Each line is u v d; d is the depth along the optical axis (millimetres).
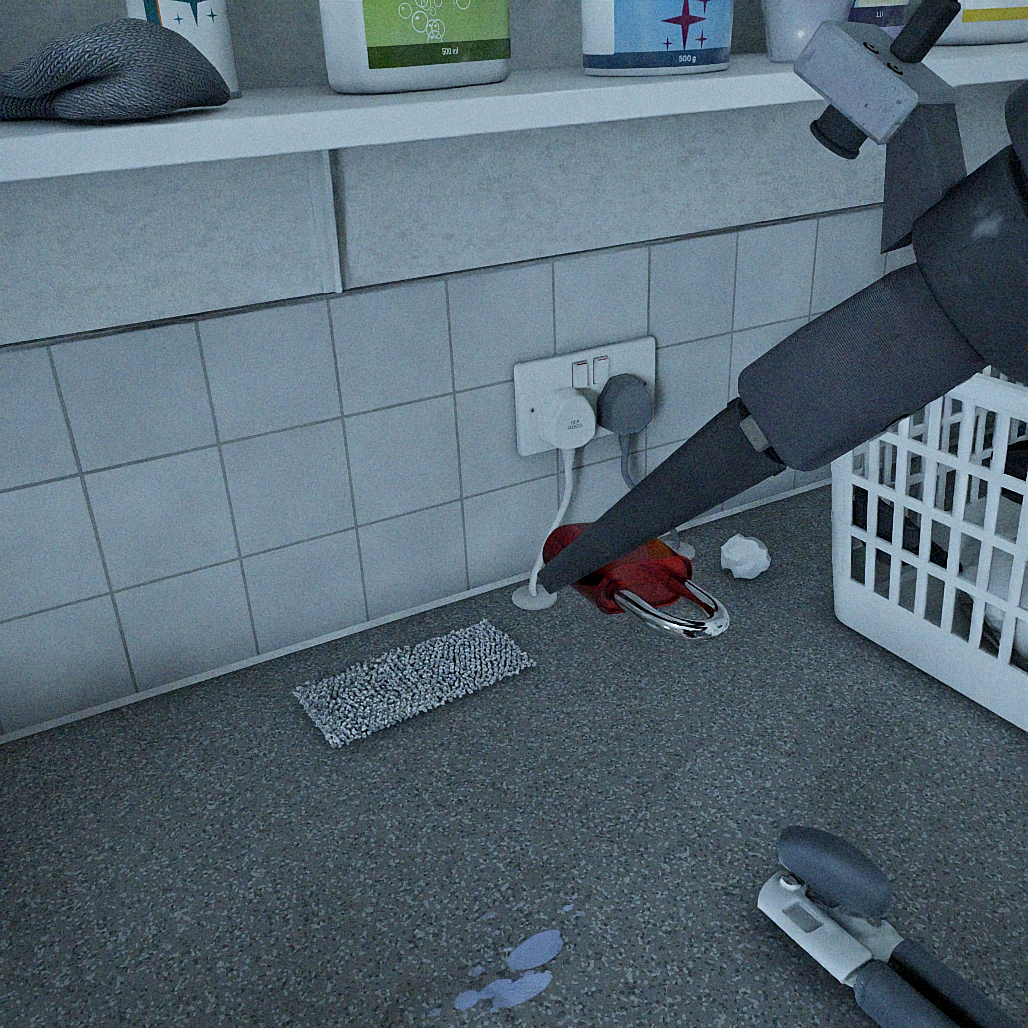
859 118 276
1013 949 567
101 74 456
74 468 720
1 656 746
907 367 259
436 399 842
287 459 797
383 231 773
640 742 740
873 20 769
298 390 780
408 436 842
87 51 440
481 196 801
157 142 456
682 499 308
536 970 567
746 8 854
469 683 804
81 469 723
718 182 907
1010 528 992
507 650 843
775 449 270
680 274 916
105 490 737
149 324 707
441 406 847
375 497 849
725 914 597
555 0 770
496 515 918
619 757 726
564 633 874
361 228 764
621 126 838
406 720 774
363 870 639
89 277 685
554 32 779
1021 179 257
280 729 771
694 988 552
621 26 617
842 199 987
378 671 817
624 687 801
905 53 280
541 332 867
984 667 740
